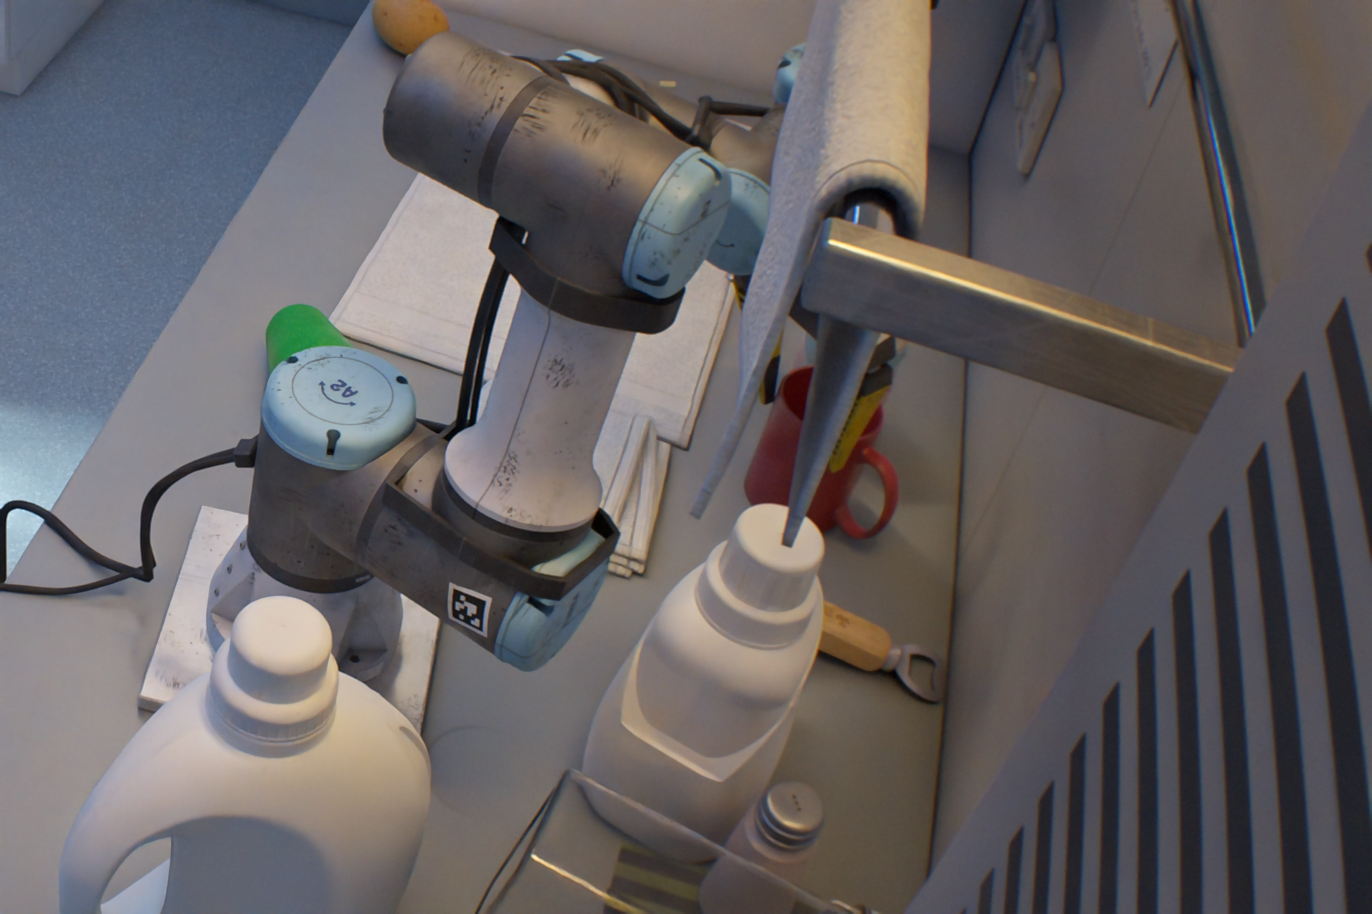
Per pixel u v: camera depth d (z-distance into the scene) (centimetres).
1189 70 56.5
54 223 301.1
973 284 44.2
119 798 85.0
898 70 51.6
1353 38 67.7
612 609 120.6
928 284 44.5
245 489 127.7
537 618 94.8
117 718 112.2
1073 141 122.5
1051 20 138.8
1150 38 104.7
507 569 94.5
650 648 100.1
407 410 101.7
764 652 96.0
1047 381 44.8
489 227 151.7
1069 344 43.8
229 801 82.7
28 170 312.3
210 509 124.2
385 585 110.7
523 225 87.5
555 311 86.5
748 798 100.0
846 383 52.1
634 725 101.5
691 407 135.7
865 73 51.9
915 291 44.8
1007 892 38.2
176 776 83.3
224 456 109.0
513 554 94.6
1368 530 24.4
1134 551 36.7
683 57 174.5
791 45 168.7
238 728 81.8
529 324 89.1
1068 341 43.7
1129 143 105.5
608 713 103.1
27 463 258.3
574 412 90.2
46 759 109.6
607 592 121.7
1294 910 23.1
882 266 44.8
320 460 100.7
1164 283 90.6
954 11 159.0
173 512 125.7
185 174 313.4
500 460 93.4
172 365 137.3
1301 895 23.0
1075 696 38.0
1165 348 42.8
